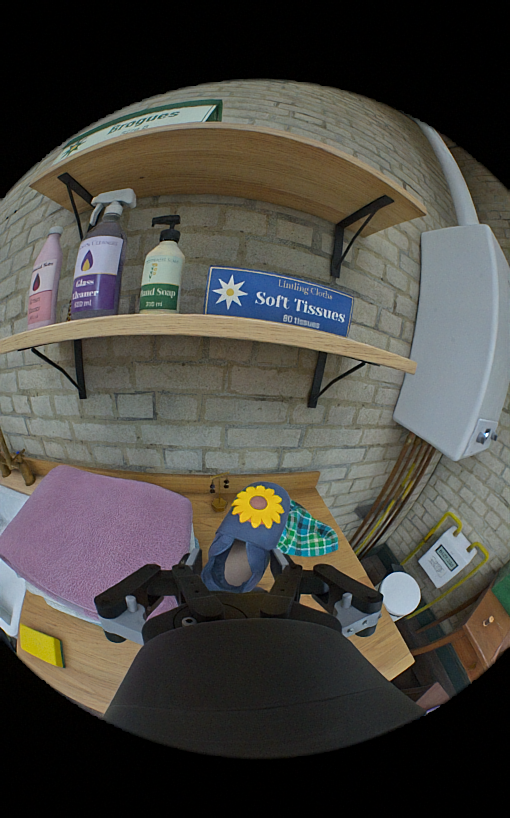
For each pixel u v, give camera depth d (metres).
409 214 0.177
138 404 0.428
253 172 0.178
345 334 0.279
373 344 0.483
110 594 0.053
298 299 0.247
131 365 0.389
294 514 0.458
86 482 0.249
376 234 0.342
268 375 0.465
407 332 0.487
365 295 0.422
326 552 0.395
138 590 0.066
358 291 0.415
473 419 0.308
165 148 0.083
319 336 0.227
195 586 0.075
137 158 0.085
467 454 0.345
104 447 0.450
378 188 0.147
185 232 0.290
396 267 0.393
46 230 0.145
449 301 0.328
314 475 0.605
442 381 0.399
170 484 0.511
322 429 0.563
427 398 0.454
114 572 0.145
